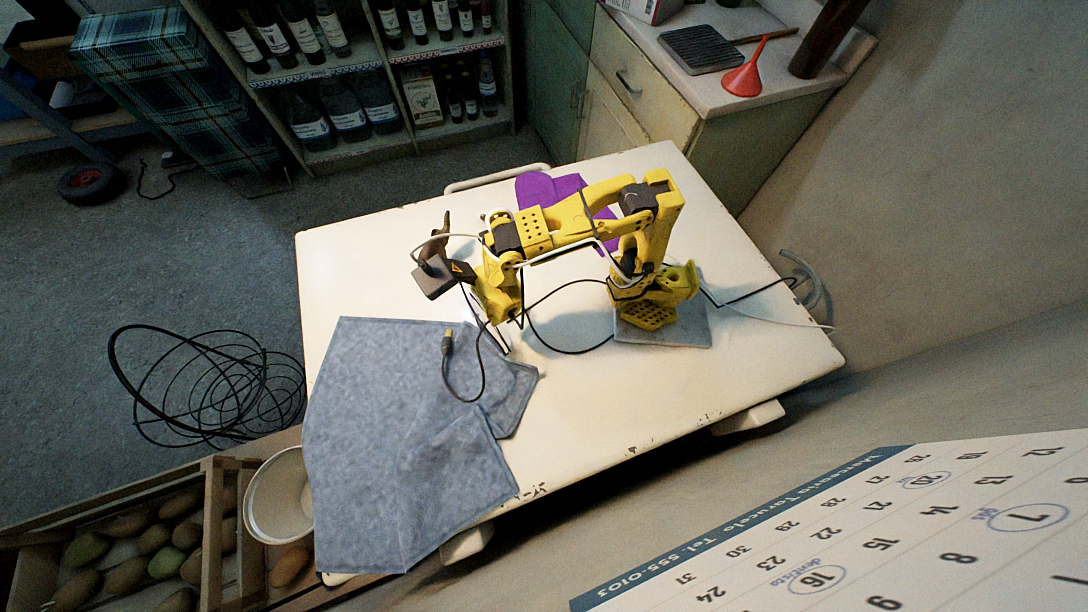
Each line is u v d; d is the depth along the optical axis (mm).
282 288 1526
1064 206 610
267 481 692
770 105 833
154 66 1184
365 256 596
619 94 1062
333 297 559
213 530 631
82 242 1606
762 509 232
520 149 1961
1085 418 182
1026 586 93
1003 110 640
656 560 220
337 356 511
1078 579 89
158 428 1257
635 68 952
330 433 463
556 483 448
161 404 1294
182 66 1230
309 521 747
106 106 1685
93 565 711
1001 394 279
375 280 575
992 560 107
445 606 345
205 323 1443
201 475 741
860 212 913
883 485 191
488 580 379
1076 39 550
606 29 1021
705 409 494
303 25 1310
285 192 1774
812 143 973
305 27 1319
